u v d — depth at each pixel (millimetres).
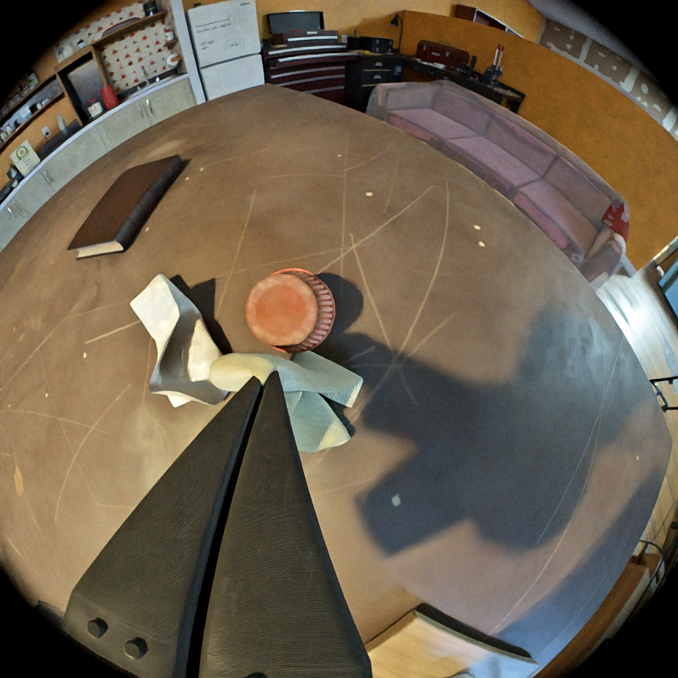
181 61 1005
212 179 361
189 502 53
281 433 85
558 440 205
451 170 386
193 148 426
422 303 266
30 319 250
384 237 303
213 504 55
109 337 242
